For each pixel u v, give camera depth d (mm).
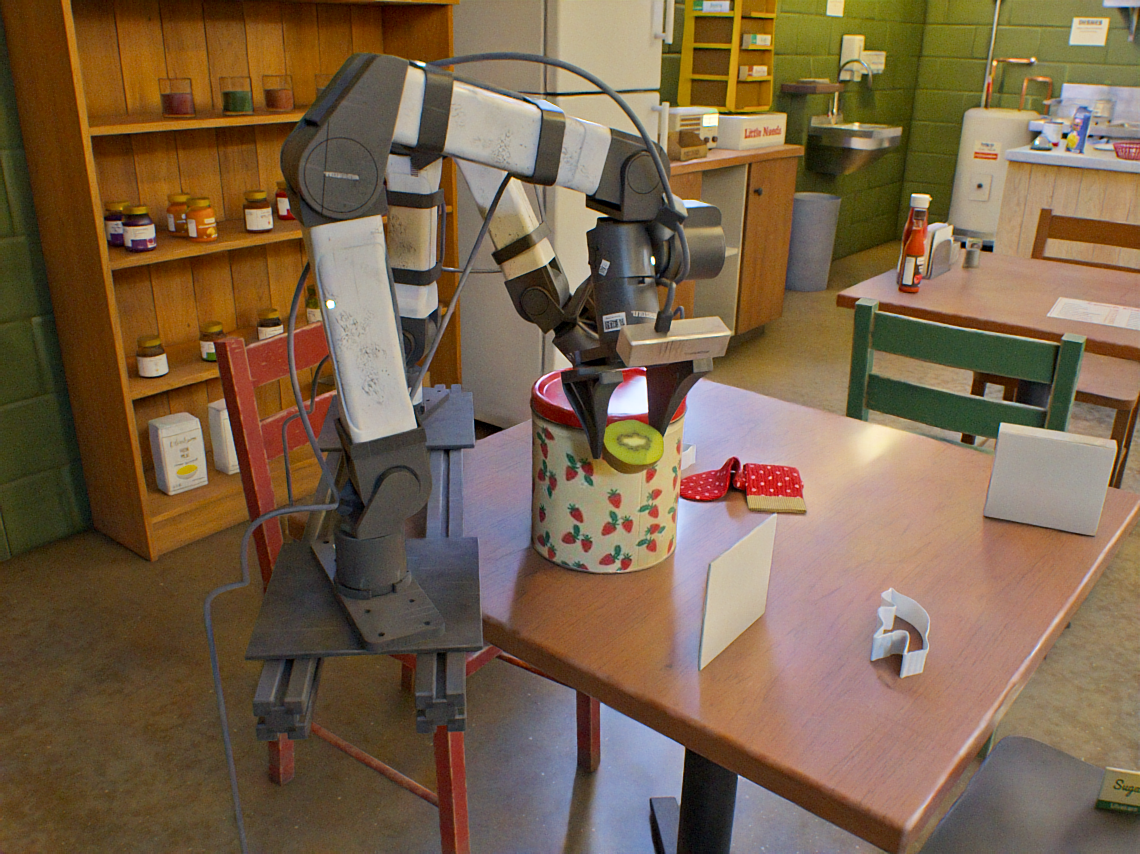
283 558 954
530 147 786
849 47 5496
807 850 1667
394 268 1201
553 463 1007
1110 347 1898
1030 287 2308
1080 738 1946
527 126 779
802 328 4727
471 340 3321
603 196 817
